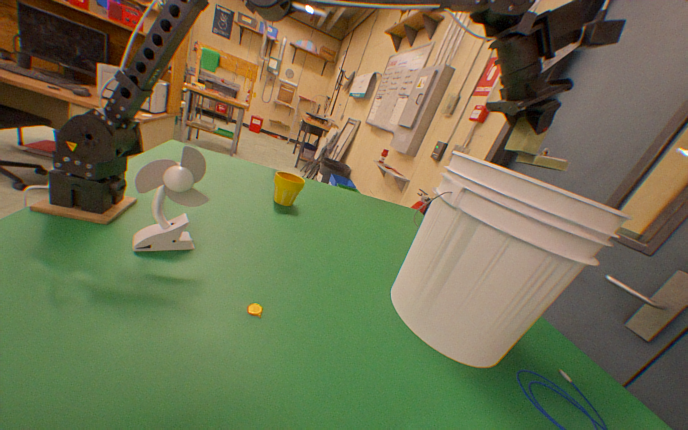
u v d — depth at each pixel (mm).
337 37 6775
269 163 4730
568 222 392
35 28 1824
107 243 478
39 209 487
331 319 500
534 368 577
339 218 992
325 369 400
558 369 596
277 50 6674
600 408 534
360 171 3241
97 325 344
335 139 4390
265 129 7406
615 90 1030
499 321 469
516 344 638
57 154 477
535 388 521
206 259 531
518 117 539
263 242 661
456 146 1618
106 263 438
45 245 428
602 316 908
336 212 1040
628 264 878
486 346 494
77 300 364
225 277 503
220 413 303
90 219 511
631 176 921
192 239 551
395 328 539
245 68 4093
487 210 438
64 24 1840
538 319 800
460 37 1863
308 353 415
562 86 443
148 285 427
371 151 3055
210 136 5026
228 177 980
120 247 480
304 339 436
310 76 7043
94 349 317
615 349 859
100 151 477
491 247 439
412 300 552
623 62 1027
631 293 808
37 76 1708
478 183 442
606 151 1010
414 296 549
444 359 507
